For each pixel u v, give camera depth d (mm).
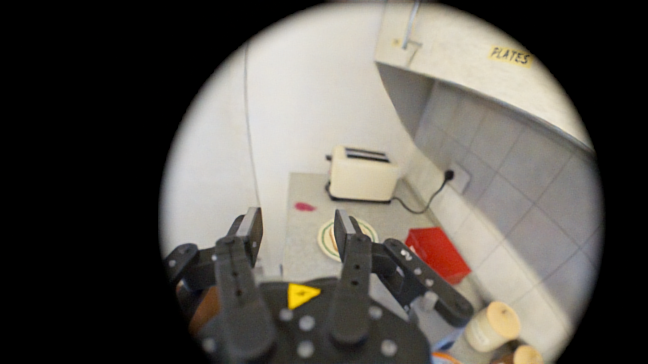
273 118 747
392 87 802
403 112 893
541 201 445
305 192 791
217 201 1060
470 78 273
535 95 188
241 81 608
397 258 101
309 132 832
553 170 413
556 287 408
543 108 182
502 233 551
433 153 843
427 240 646
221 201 1069
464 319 74
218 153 891
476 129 623
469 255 670
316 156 918
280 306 63
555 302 406
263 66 611
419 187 950
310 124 811
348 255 86
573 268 373
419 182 949
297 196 760
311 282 77
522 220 493
